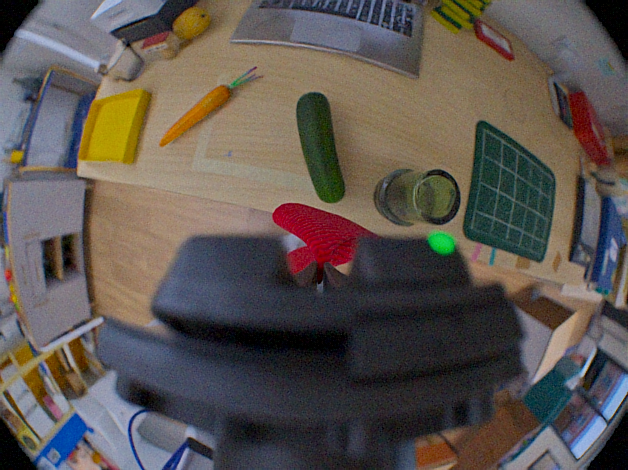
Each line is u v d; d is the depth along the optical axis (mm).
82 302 1119
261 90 295
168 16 214
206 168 314
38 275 643
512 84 271
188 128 292
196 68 287
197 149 310
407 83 288
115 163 312
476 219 316
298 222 173
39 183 590
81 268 1137
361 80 290
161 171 315
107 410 963
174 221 1238
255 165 314
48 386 510
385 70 286
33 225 588
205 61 285
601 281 276
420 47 263
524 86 267
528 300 1294
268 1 249
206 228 1241
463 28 255
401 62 270
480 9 157
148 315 1348
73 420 605
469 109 290
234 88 294
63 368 854
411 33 257
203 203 1219
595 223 268
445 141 301
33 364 418
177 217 1234
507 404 1246
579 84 179
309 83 293
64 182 831
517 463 1215
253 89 295
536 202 306
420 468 716
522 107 278
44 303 678
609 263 265
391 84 290
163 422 1596
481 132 293
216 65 287
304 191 318
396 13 249
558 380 935
